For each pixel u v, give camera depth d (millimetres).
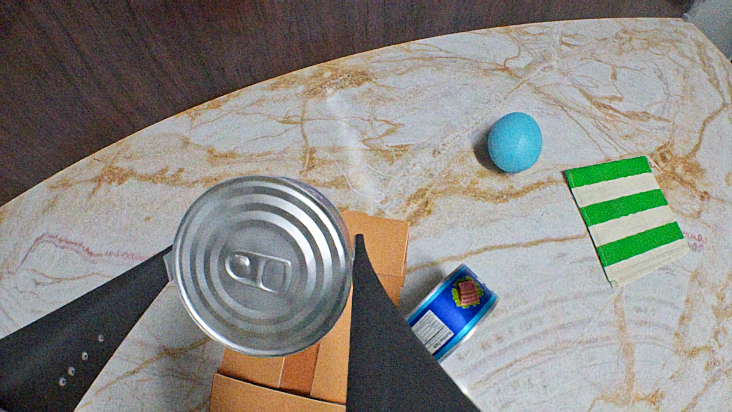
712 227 331
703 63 487
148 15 288
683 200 350
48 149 355
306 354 294
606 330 291
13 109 277
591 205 345
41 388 62
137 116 395
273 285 152
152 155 396
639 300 301
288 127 403
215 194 147
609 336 288
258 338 155
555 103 415
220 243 149
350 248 174
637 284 308
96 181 384
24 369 59
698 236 327
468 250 333
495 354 290
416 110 409
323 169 376
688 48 506
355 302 107
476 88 425
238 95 432
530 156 325
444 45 464
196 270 149
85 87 317
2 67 230
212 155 390
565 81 435
